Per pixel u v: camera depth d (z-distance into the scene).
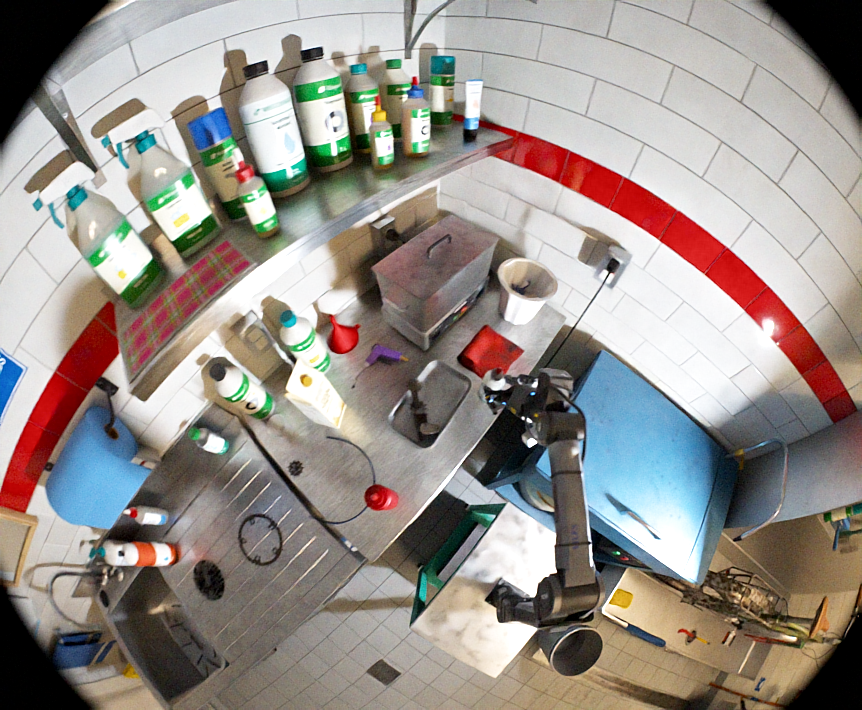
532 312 0.863
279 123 0.310
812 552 0.425
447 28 0.432
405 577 1.280
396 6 0.318
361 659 1.017
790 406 0.450
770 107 0.147
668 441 0.745
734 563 0.978
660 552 0.580
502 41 0.407
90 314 0.275
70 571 0.234
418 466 0.718
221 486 0.661
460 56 0.494
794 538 0.532
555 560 0.342
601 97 0.400
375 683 0.941
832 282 0.221
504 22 0.359
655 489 0.674
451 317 0.866
